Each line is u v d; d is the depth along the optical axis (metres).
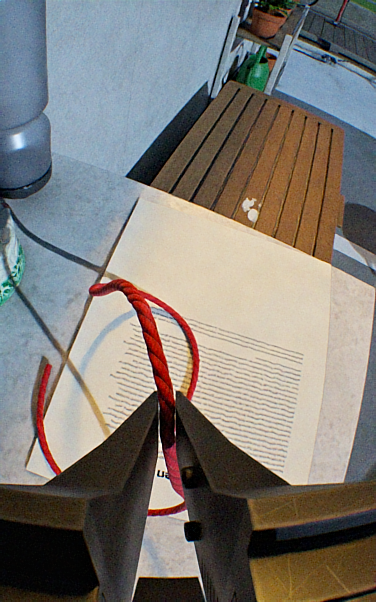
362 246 1.450
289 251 0.372
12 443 0.241
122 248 0.335
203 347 0.304
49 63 0.378
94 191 0.367
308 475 0.265
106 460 0.076
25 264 0.312
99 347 0.288
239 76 1.548
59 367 0.276
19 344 0.278
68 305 0.302
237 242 0.364
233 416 0.280
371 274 1.382
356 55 2.706
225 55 1.221
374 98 2.365
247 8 1.228
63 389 0.266
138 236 0.347
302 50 2.568
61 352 0.282
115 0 0.415
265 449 0.271
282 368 0.306
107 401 0.269
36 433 0.248
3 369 0.266
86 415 0.261
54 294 0.305
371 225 1.532
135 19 0.505
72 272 0.318
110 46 0.490
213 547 0.065
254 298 0.336
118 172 0.844
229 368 0.299
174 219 0.364
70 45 0.394
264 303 0.335
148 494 0.095
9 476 0.228
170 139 1.167
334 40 3.045
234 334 0.314
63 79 0.429
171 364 0.292
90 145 0.626
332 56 2.543
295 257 0.369
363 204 1.595
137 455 0.079
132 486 0.074
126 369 0.284
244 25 1.219
